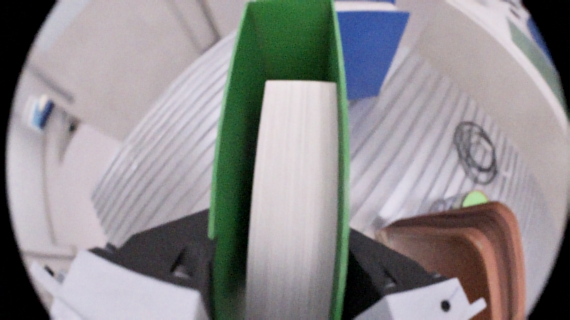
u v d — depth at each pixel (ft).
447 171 1.092
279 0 0.350
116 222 1.240
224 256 0.257
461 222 0.397
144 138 1.428
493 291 0.219
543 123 0.691
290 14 0.388
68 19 1.127
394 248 0.790
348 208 0.229
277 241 0.262
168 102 1.502
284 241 0.261
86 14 1.386
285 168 0.288
